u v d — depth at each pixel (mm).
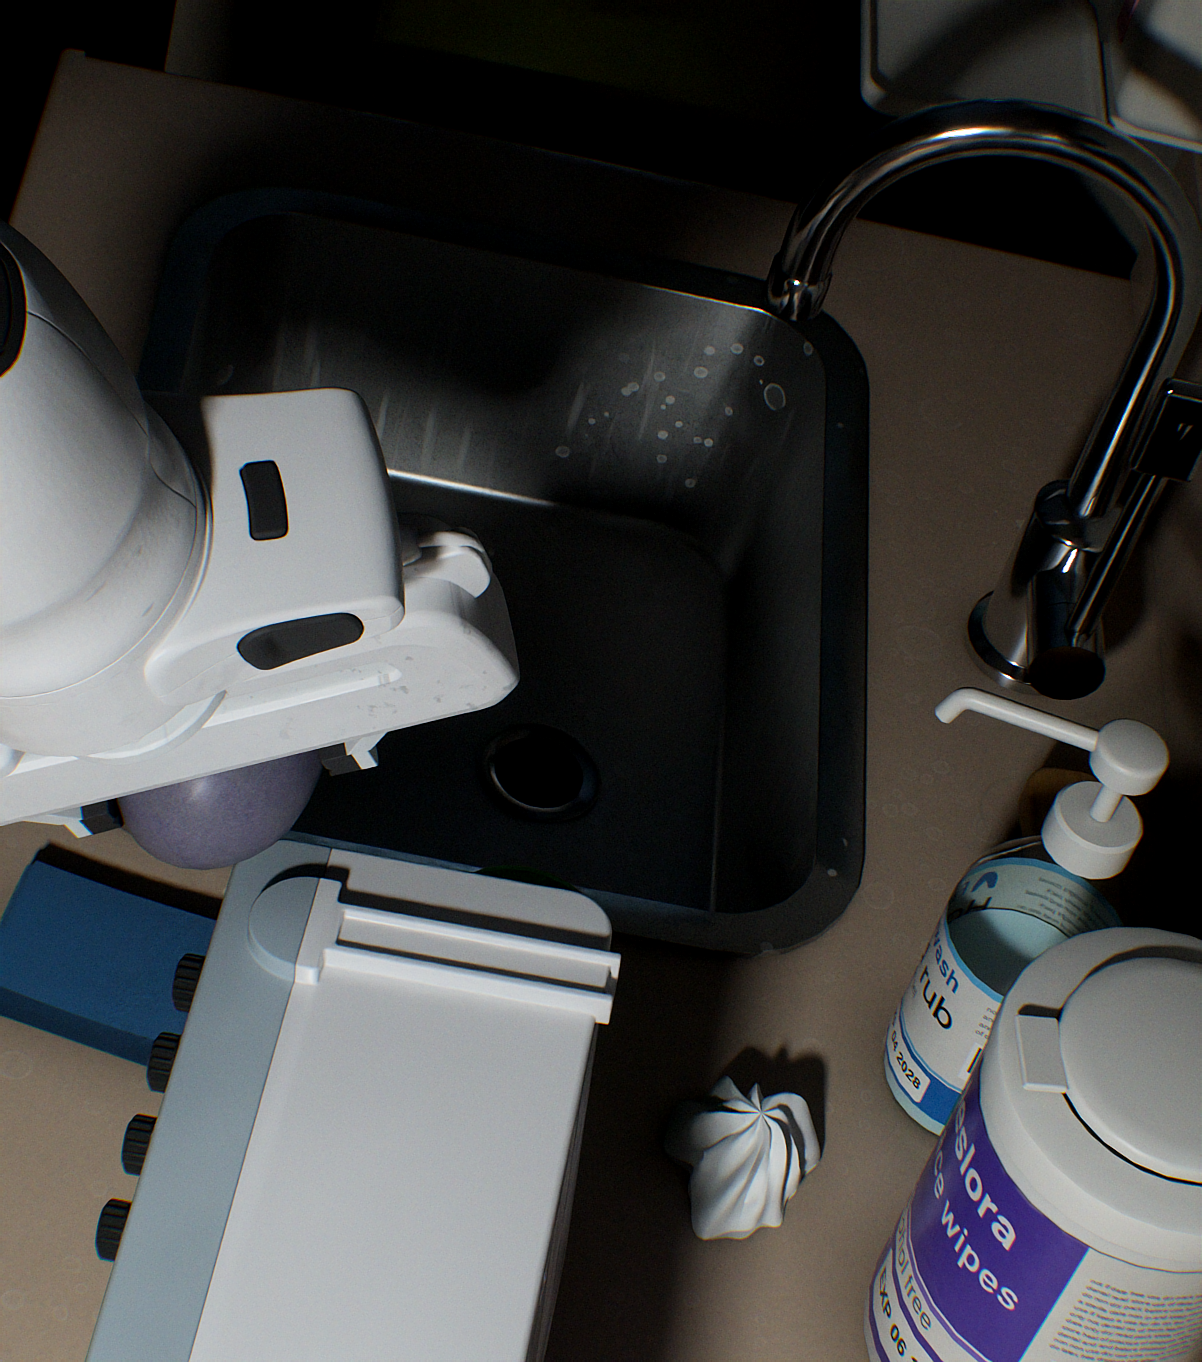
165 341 1488
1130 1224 1066
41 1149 1197
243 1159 975
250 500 842
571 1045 1015
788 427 1609
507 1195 975
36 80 2986
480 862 1520
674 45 2280
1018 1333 1129
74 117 1585
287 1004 1017
